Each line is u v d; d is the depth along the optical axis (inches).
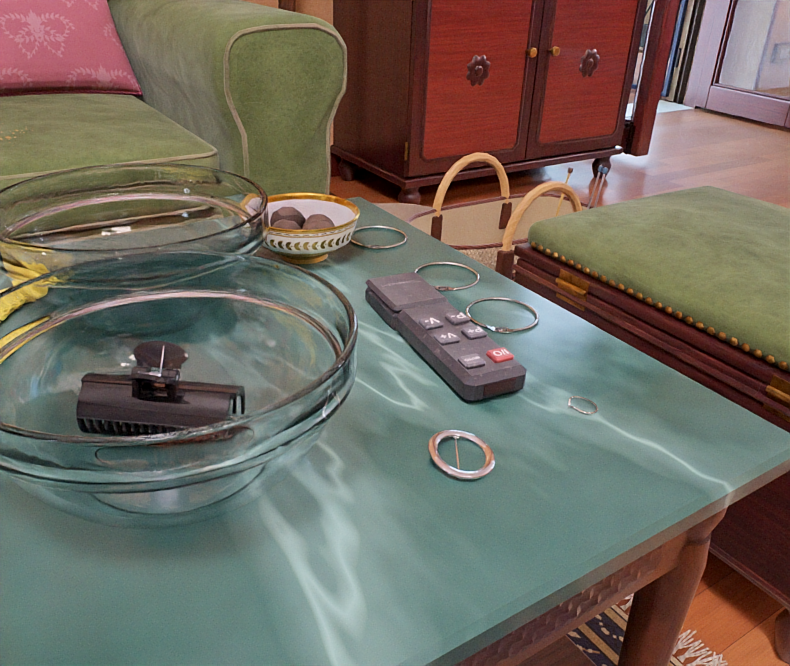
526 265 39.65
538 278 38.94
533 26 81.57
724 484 16.54
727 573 37.40
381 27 78.20
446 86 78.39
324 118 48.60
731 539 32.57
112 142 44.47
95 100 53.35
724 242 35.41
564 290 37.58
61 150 42.51
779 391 28.75
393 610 13.04
